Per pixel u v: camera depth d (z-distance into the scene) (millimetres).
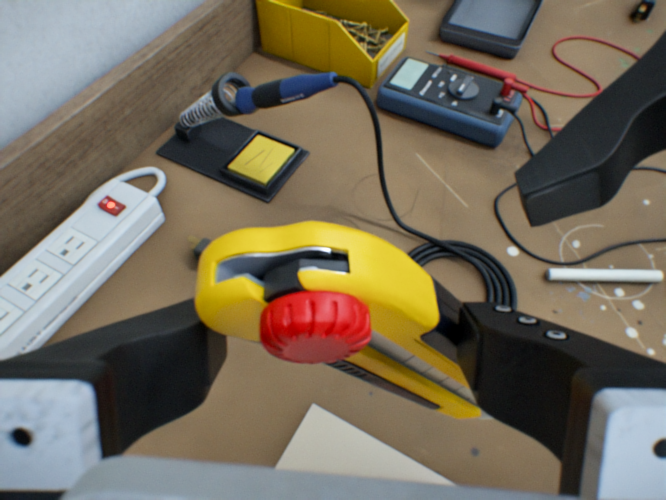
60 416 61
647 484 62
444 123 565
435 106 559
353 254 109
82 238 446
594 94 614
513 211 509
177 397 114
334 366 146
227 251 109
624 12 726
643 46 677
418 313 120
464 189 526
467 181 533
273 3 607
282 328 101
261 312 108
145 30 539
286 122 589
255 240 109
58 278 421
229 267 112
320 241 108
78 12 463
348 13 682
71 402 61
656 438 61
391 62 651
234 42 624
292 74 643
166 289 454
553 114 596
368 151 560
